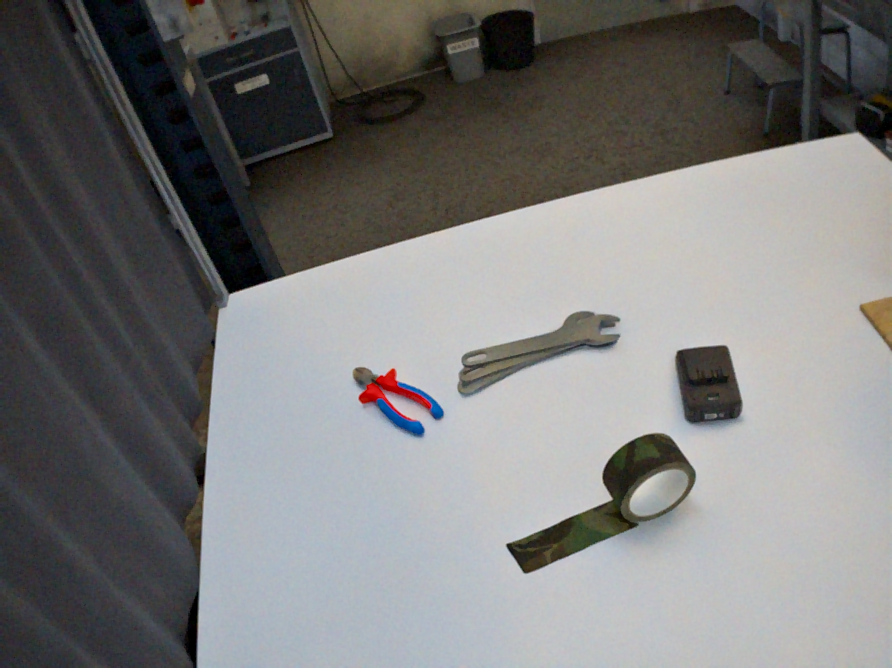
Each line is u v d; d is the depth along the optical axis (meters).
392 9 3.750
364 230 3.112
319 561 0.997
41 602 0.688
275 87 3.459
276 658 0.917
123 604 0.811
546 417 1.068
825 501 0.882
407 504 1.025
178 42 1.935
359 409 1.161
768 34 3.617
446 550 0.965
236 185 2.222
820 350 1.034
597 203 1.370
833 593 0.806
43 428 0.751
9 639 0.618
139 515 0.906
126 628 0.807
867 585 0.801
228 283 2.487
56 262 0.873
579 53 3.830
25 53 0.879
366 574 0.968
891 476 0.880
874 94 2.690
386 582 0.954
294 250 3.137
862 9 2.083
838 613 0.790
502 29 3.629
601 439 1.022
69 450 0.789
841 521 0.860
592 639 0.845
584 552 0.919
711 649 0.803
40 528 0.694
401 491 1.042
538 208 1.398
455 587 0.928
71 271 0.898
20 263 0.783
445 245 1.384
